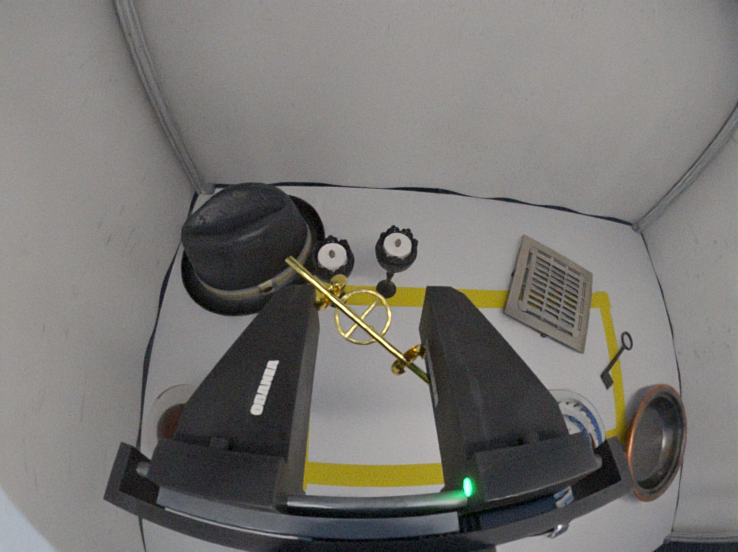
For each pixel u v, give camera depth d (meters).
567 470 0.052
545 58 0.301
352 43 0.324
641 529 0.278
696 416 0.340
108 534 0.201
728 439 0.212
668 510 0.281
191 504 0.050
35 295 0.189
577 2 0.201
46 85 0.135
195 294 0.468
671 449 0.335
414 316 0.480
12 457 0.100
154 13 0.226
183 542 0.286
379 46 0.326
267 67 0.355
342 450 0.386
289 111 0.434
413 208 0.575
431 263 0.524
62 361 0.223
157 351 0.425
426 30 0.300
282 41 0.318
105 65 0.217
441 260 0.528
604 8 0.192
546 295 0.488
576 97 0.352
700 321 0.390
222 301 0.470
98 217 0.295
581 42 0.259
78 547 0.128
